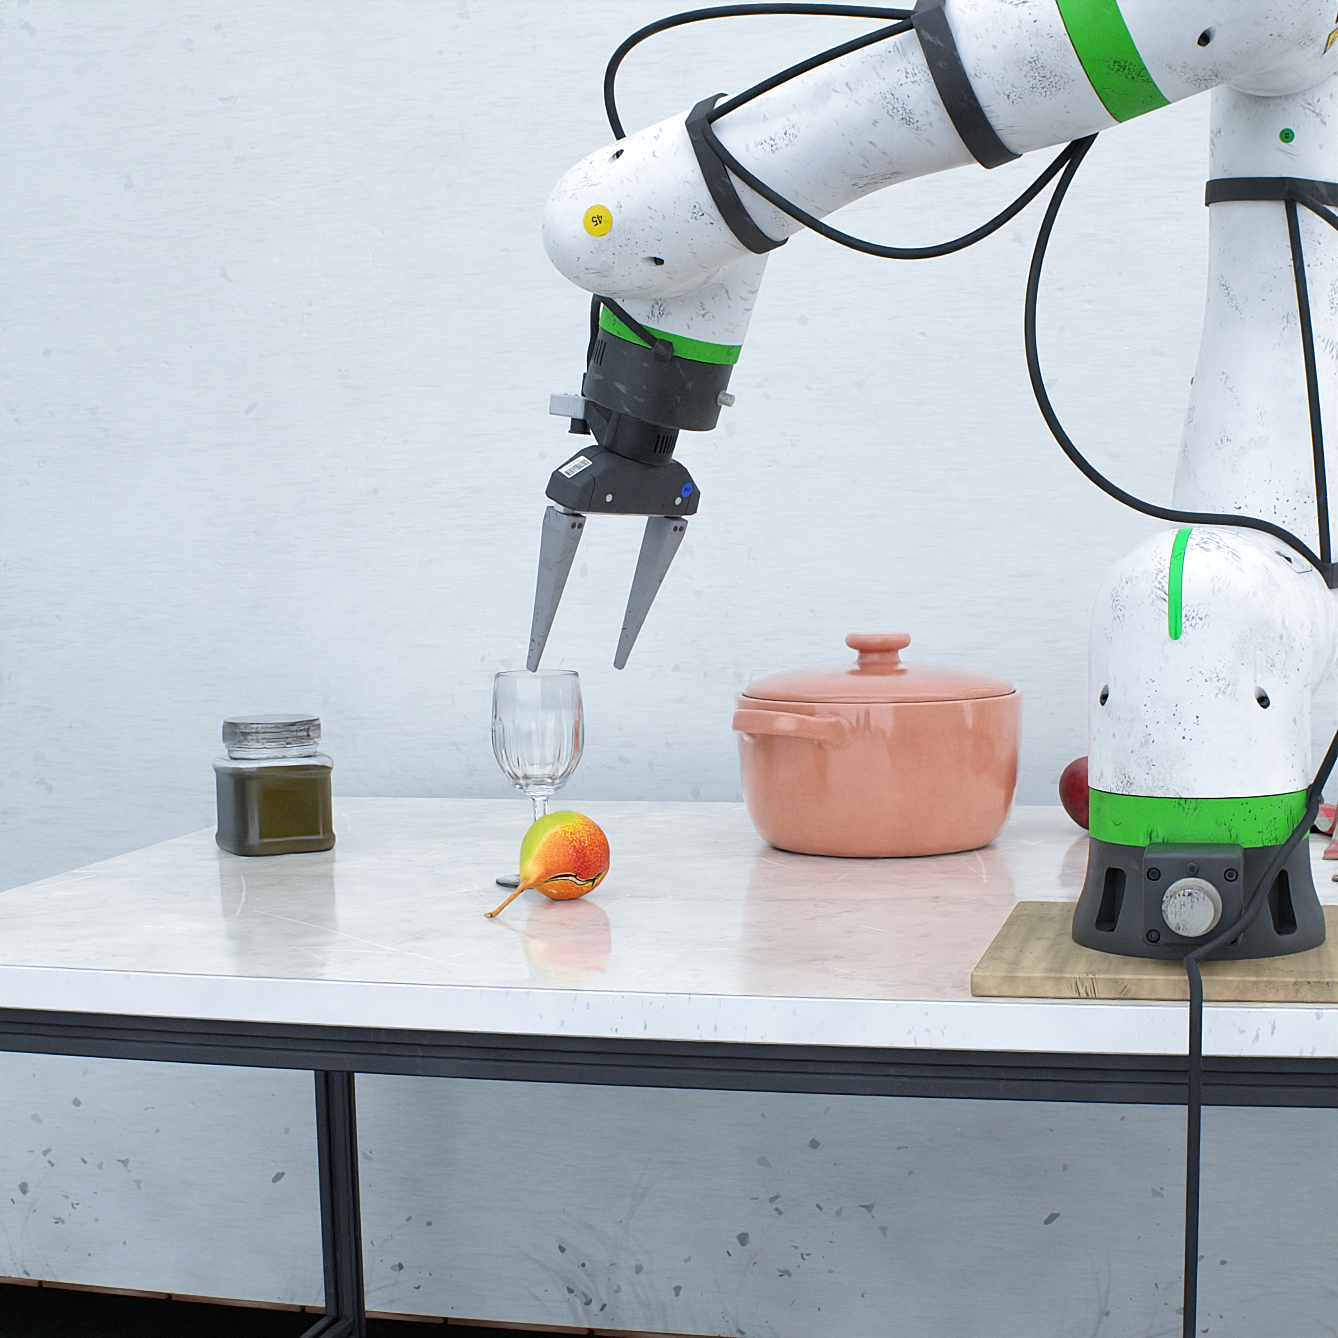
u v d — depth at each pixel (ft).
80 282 8.383
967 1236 7.889
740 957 5.022
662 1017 4.680
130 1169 8.597
